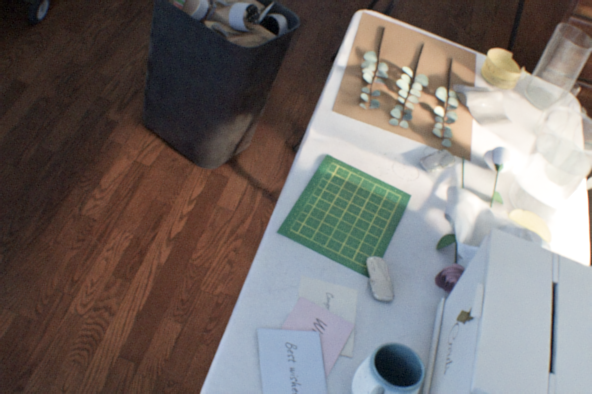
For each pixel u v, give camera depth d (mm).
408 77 1764
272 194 2494
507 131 1743
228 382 1120
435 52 1893
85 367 1903
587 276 1165
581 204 1633
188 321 2083
